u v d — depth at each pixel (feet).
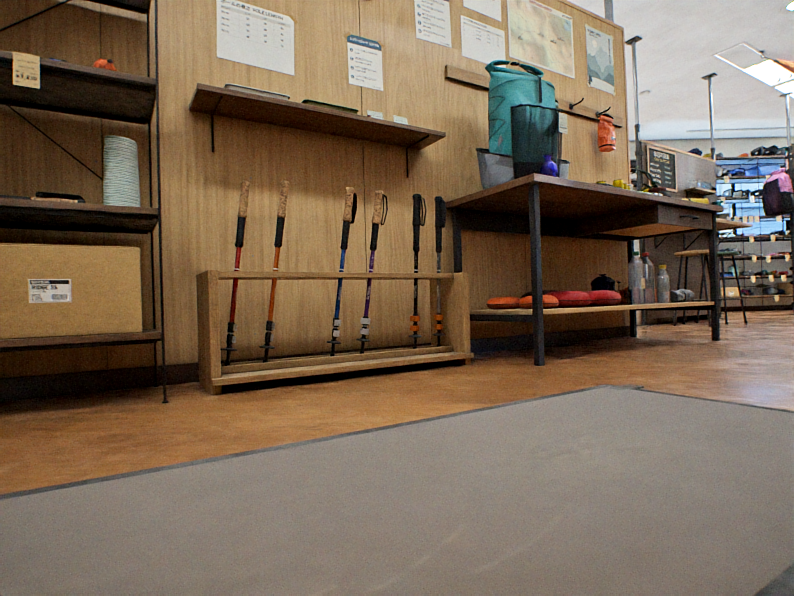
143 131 5.286
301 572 1.467
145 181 5.290
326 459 2.555
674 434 2.798
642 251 13.221
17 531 1.777
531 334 8.418
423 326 7.236
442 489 2.096
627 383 4.579
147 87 4.356
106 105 4.719
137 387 5.190
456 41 7.680
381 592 1.353
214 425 3.424
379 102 6.900
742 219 21.133
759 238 21.137
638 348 7.616
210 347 4.640
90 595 1.364
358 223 6.687
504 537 1.649
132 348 5.195
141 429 3.358
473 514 1.838
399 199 7.051
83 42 4.991
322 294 6.384
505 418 3.326
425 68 7.344
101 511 1.950
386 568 1.477
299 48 6.270
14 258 3.793
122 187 4.517
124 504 2.018
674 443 2.627
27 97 4.461
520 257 8.345
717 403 3.547
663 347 7.639
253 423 3.454
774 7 11.818
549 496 1.982
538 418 3.295
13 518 1.892
